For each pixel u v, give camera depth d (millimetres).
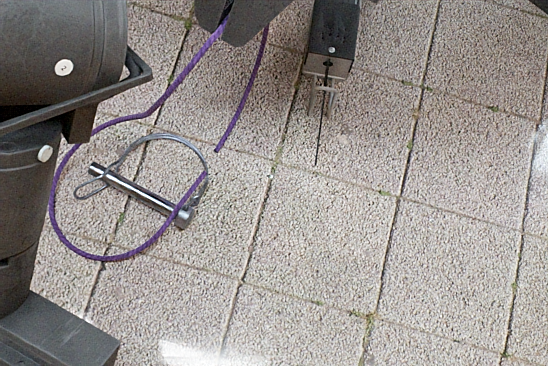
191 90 657
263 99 661
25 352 358
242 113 654
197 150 634
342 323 600
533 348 608
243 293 601
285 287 606
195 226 616
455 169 655
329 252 619
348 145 653
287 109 659
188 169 632
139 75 309
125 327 583
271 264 611
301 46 682
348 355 592
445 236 633
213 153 639
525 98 686
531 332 612
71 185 618
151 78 306
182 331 586
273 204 629
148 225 612
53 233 603
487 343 606
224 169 635
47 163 319
